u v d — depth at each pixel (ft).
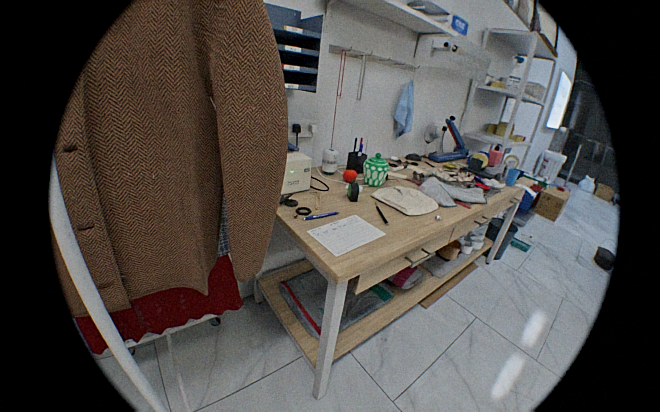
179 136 0.977
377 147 5.079
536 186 11.263
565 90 13.141
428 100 5.457
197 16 0.903
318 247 2.207
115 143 0.915
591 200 13.509
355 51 3.796
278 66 1.103
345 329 3.518
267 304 4.525
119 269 1.120
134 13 0.753
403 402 3.221
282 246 4.629
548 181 11.990
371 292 4.178
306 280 4.256
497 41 6.287
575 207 11.731
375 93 4.437
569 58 12.587
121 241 1.080
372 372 3.600
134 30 0.778
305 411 3.003
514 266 6.459
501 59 6.822
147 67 0.833
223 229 2.126
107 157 0.913
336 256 2.120
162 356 3.317
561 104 13.527
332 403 3.137
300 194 3.155
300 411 2.995
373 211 2.973
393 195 3.433
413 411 3.112
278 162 1.317
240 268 1.445
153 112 0.929
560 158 13.853
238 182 1.206
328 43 3.489
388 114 4.869
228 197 1.248
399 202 3.104
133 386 2.792
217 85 1.014
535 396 3.205
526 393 3.288
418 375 3.606
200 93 1.030
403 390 3.380
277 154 1.292
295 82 3.447
